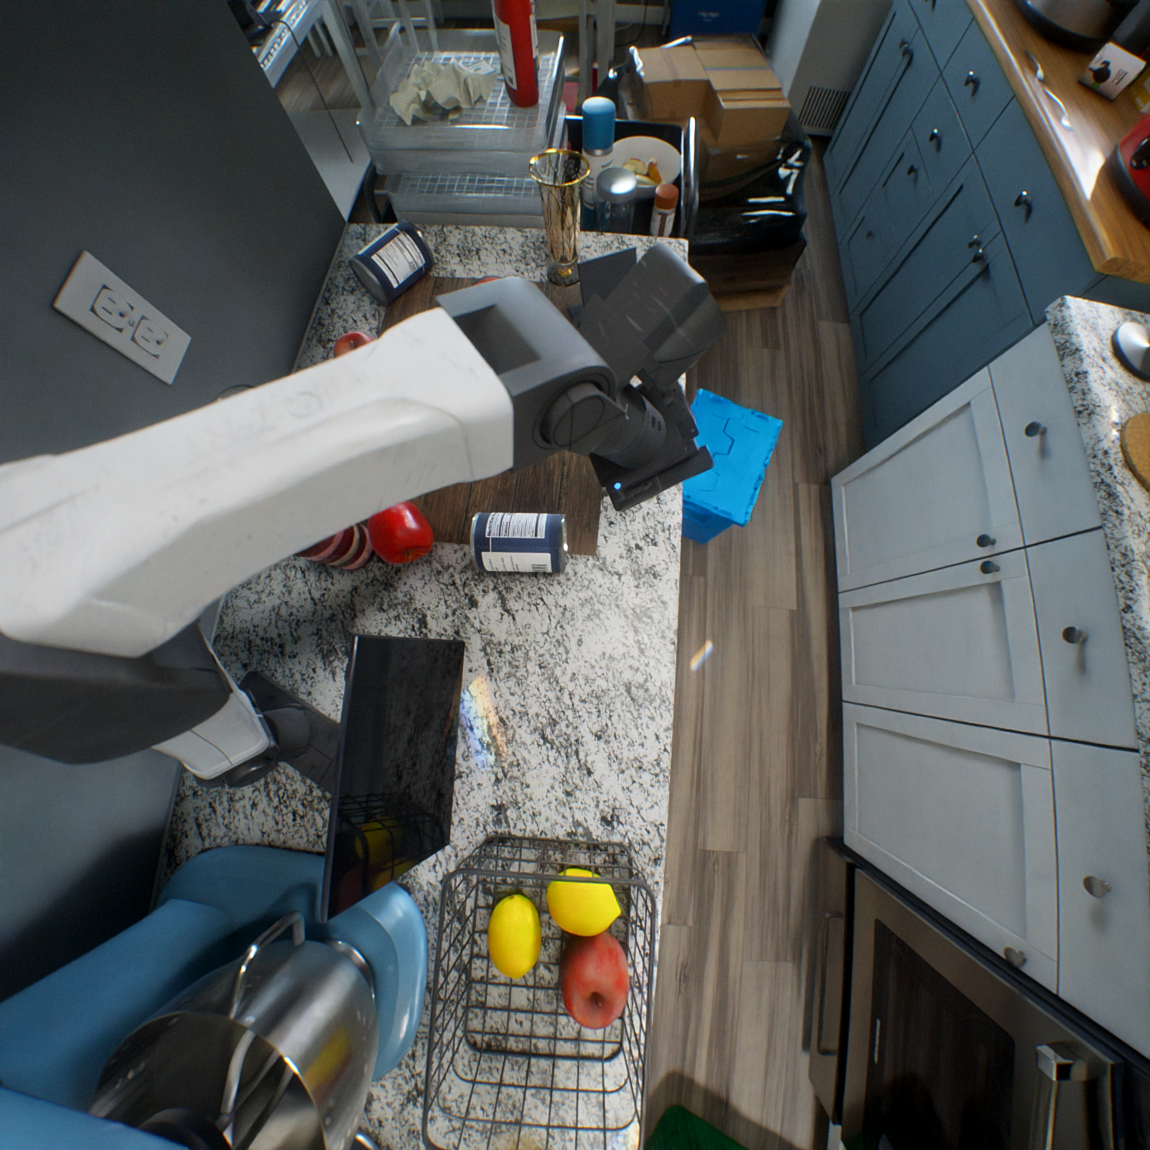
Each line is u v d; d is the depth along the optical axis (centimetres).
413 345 15.0
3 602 9.3
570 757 45.4
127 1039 23.2
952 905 75.1
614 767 45.1
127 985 27.9
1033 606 68.2
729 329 169.6
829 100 183.0
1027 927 59.8
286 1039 24.0
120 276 34.3
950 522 89.5
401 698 37.6
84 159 29.6
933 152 113.9
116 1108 23.1
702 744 129.9
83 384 32.8
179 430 12.2
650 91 124.3
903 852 91.3
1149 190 63.9
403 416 14.0
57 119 27.2
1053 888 57.2
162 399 40.1
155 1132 19.1
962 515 86.3
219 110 40.5
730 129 126.1
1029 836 62.8
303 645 48.5
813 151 199.8
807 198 190.3
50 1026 22.9
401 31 231.8
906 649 99.6
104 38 28.8
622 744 45.7
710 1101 104.3
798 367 164.9
